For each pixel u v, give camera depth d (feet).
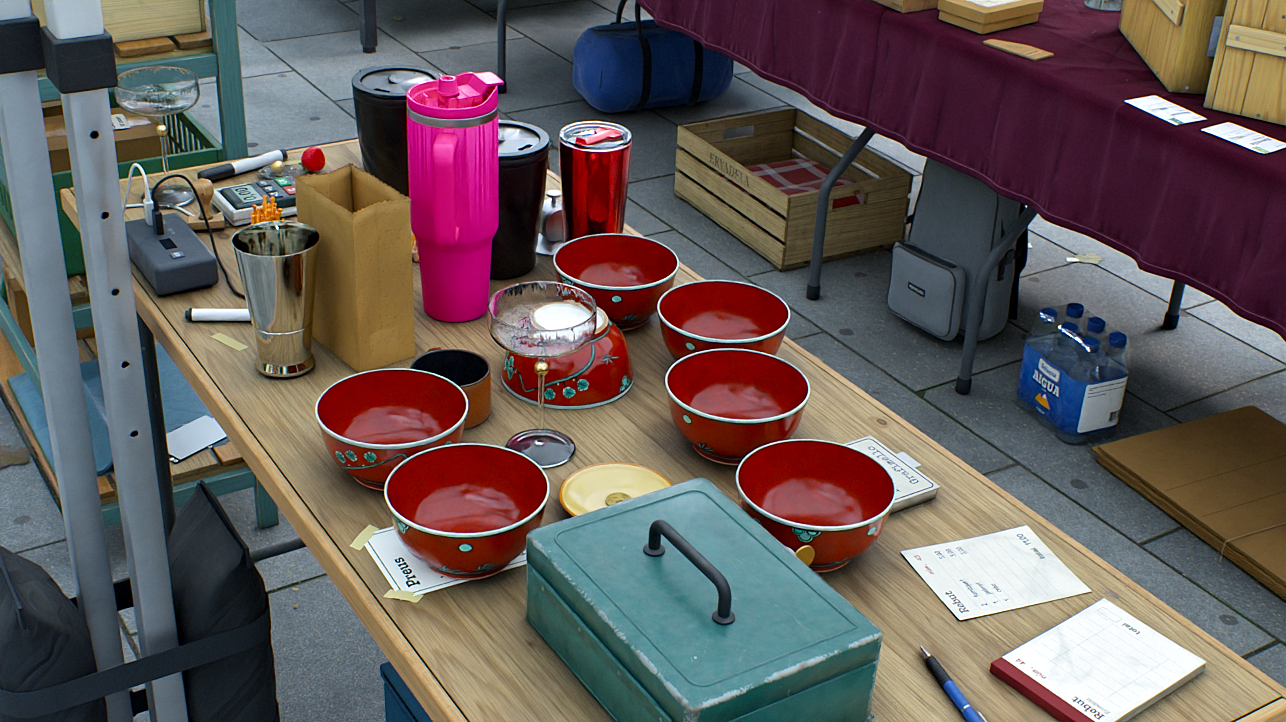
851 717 4.032
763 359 5.335
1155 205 8.325
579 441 5.229
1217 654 4.394
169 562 6.519
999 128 9.196
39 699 6.071
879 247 12.430
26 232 5.579
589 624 4.036
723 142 13.228
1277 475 9.529
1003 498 5.039
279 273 5.261
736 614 3.985
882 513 4.519
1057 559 4.755
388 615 4.401
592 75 14.571
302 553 8.659
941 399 10.447
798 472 4.881
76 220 6.695
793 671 3.813
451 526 4.697
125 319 5.624
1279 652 8.269
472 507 4.759
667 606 4.002
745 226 12.354
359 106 6.578
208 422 8.910
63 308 5.778
